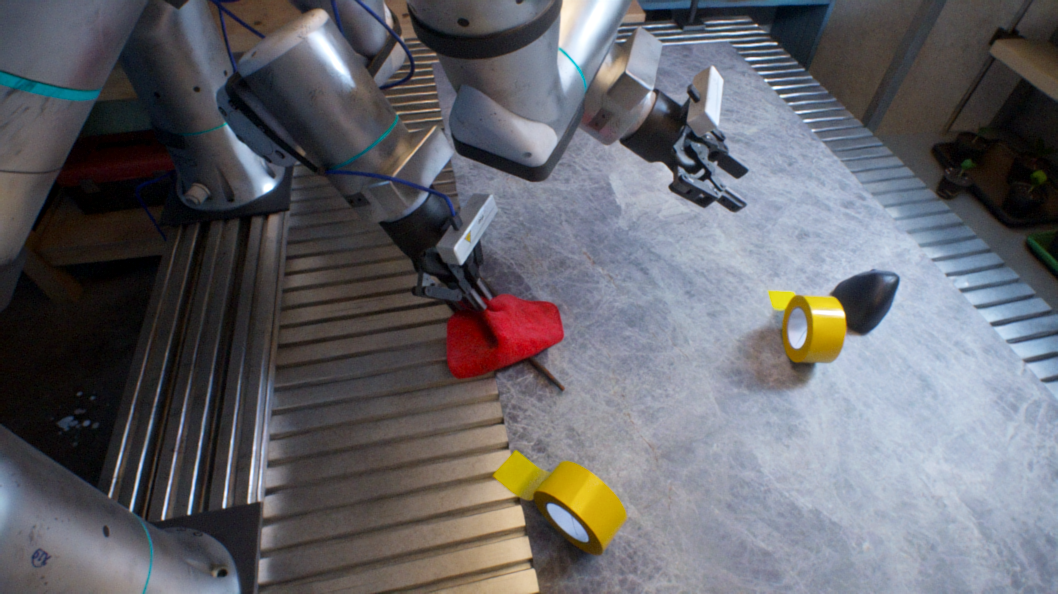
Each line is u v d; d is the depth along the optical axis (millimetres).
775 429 663
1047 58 1045
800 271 835
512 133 459
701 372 712
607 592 542
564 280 807
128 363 1745
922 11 1083
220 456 576
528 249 845
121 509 388
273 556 553
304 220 872
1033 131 1286
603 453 636
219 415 642
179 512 538
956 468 637
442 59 410
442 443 638
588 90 581
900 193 970
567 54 475
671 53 1274
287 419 651
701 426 663
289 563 549
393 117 553
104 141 1797
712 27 1375
